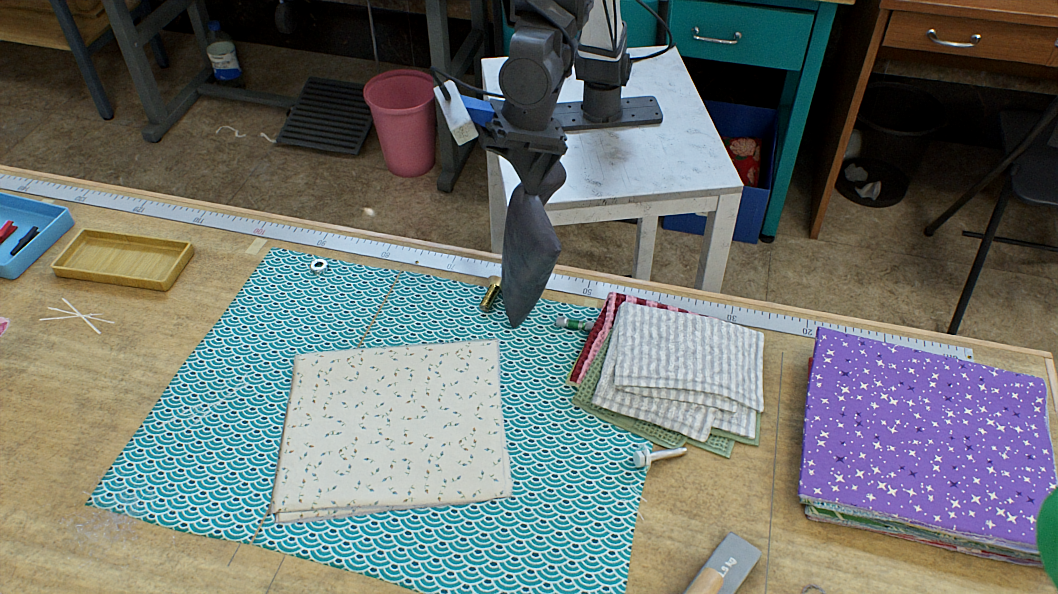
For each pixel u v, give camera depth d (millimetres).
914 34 1964
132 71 2620
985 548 902
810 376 1025
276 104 2860
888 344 1062
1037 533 501
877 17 1973
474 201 2566
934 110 2724
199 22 2864
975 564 902
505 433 1013
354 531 923
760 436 1013
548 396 1052
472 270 1208
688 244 2436
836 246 2434
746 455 994
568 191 1275
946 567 899
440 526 927
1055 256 2409
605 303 1130
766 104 2855
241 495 953
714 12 1990
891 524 925
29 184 1337
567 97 1454
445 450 993
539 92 861
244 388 1059
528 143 969
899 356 1044
